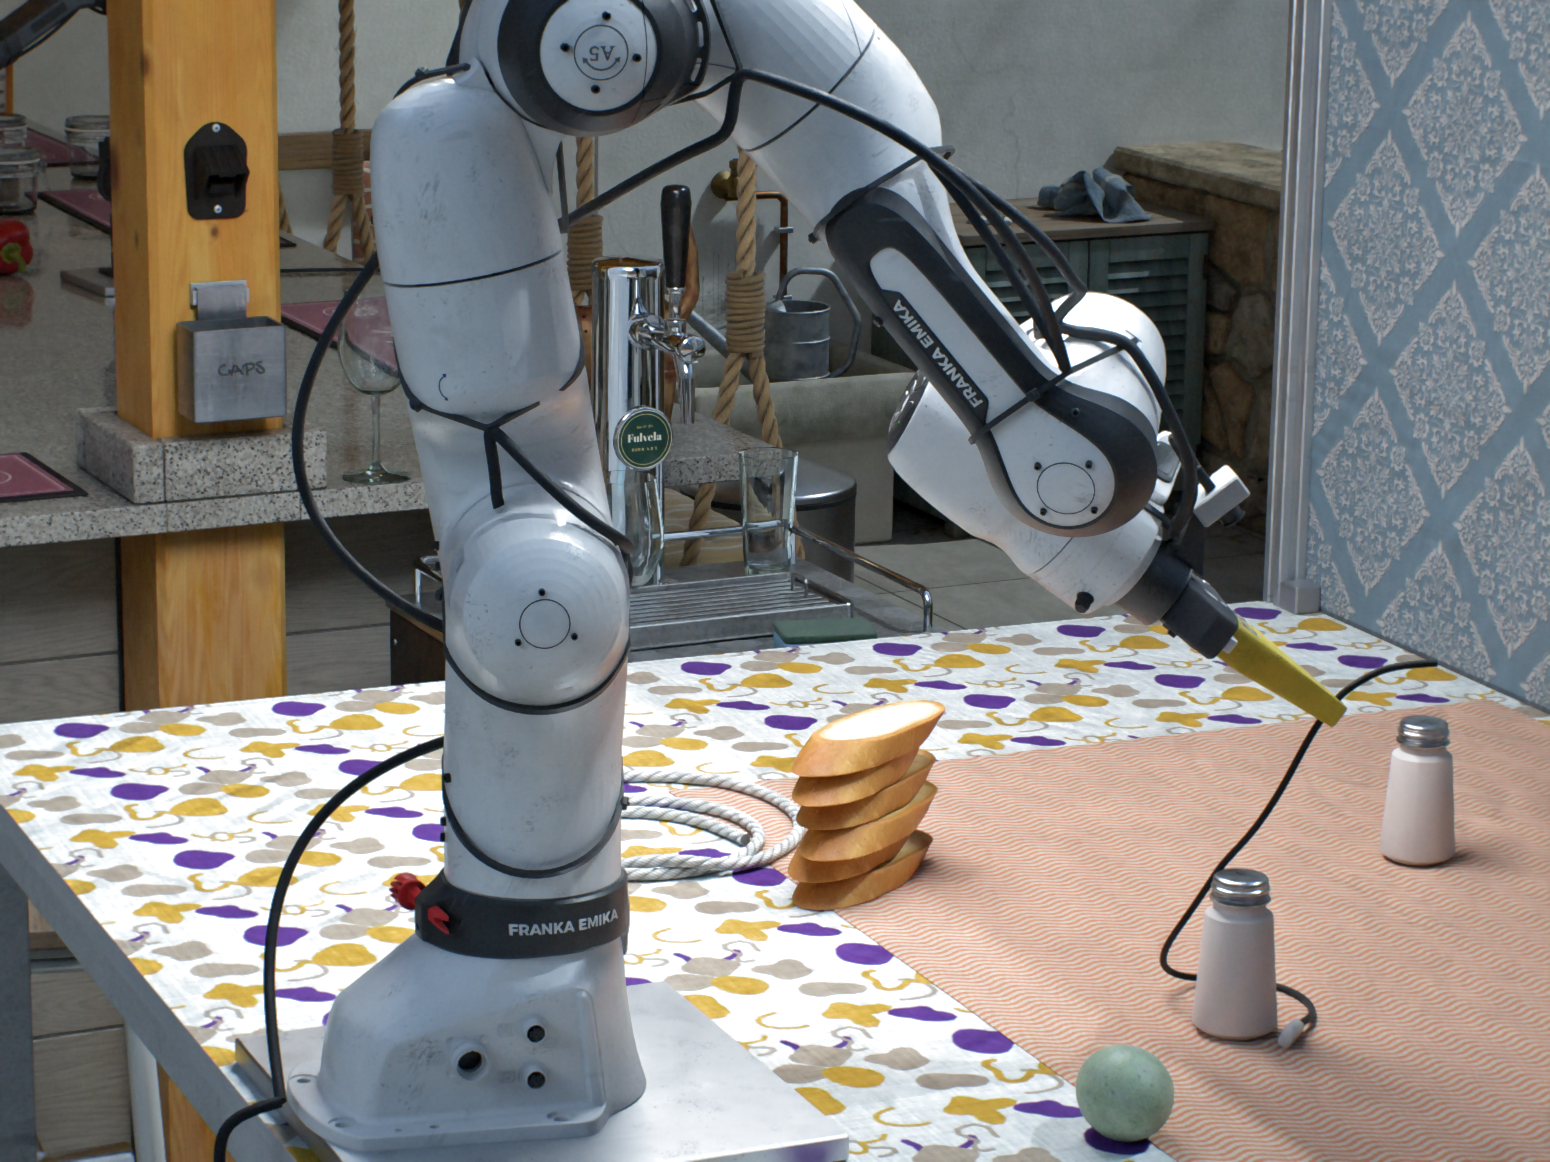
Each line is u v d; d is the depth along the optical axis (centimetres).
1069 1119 253.3
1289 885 299.7
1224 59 853.1
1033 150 837.6
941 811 316.7
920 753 303.2
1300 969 281.4
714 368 812.0
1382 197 364.7
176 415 412.7
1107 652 365.4
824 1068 261.5
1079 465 238.7
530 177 236.4
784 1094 252.0
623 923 248.8
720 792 320.9
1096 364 242.7
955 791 322.0
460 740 243.0
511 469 244.4
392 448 438.1
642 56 228.9
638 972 279.2
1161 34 844.9
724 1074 255.3
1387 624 370.1
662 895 295.7
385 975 247.5
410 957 247.4
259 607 421.5
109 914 289.8
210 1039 265.2
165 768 325.6
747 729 339.1
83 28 743.0
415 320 236.8
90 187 623.8
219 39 405.8
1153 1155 247.7
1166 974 279.9
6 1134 340.0
